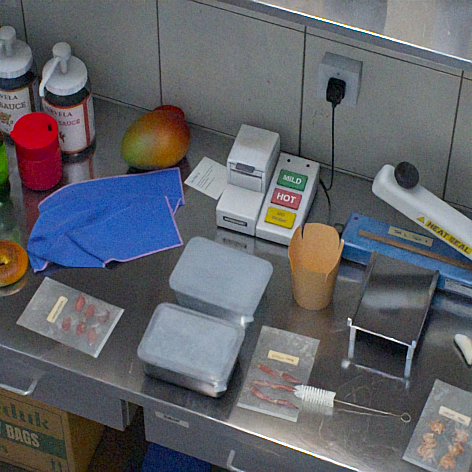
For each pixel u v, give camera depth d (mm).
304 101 2764
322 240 2631
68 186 2818
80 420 3077
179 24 2749
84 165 2854
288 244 2724
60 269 2694
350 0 2279
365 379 2550
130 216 2755
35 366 2593
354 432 2483
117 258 2706
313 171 2771
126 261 2707
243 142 2742
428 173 2772
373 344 2596
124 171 2845
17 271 2660
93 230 2742
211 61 2784
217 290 2668
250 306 2646
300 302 2637
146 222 2756
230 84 2808
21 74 2784
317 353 2583
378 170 2817
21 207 2786
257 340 2599
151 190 2814
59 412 2990
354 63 2633
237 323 2622
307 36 2648
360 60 2639
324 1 2277
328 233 2615
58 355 2576
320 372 2558
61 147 2847
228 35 2720
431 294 2582
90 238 2729
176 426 2577
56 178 2796
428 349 2591
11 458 3204
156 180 2830
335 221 2772
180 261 2709
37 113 2768
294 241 2606
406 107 2676
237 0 2289
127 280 2680
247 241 2740
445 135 2688
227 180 2758
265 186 2737
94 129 2871
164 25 2765
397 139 2741
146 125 2787
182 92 2874
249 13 2662
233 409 2509
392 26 2243
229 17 2688
